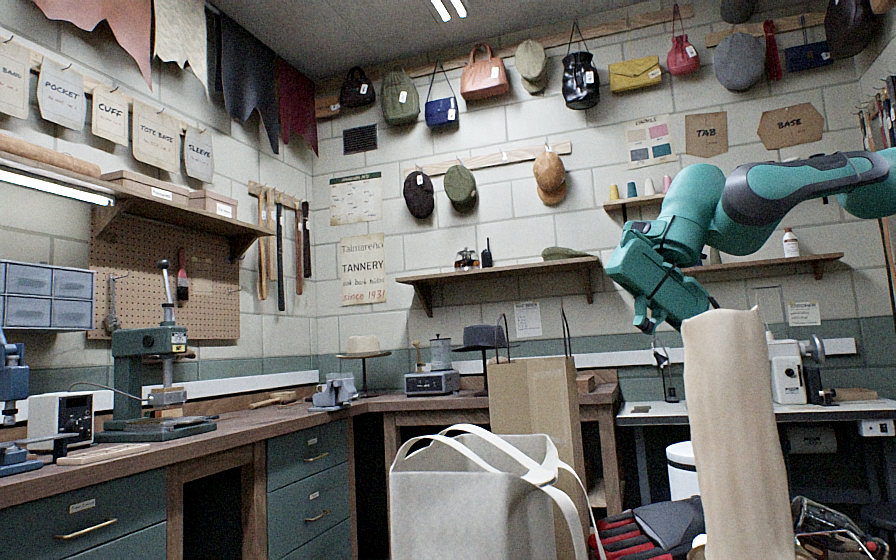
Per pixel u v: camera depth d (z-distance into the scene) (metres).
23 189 1.877
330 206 3.539
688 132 2.932
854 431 2.572
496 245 3.185
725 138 2.874
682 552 0.812
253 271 2.960
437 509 0.535
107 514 1.412
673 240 0.917
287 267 3.250
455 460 0.746
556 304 3.047
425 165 3.353
